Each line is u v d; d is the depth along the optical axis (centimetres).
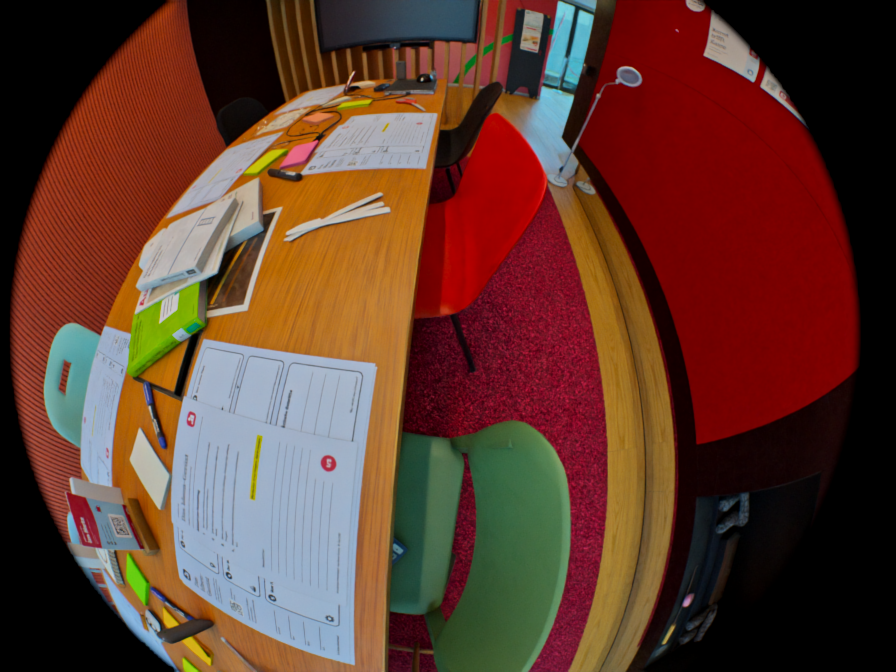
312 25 113.5
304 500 23.0
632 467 88.2
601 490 83.9
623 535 73.6
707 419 52.1
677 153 57.3
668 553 50.3
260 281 35.9
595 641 43.9
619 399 102.9
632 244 101.7
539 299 123.9
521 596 19.0
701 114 34.8
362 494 24.1
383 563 20.6
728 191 38.1
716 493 37.6
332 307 34.0
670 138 57.8
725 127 26.7
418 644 41.1
